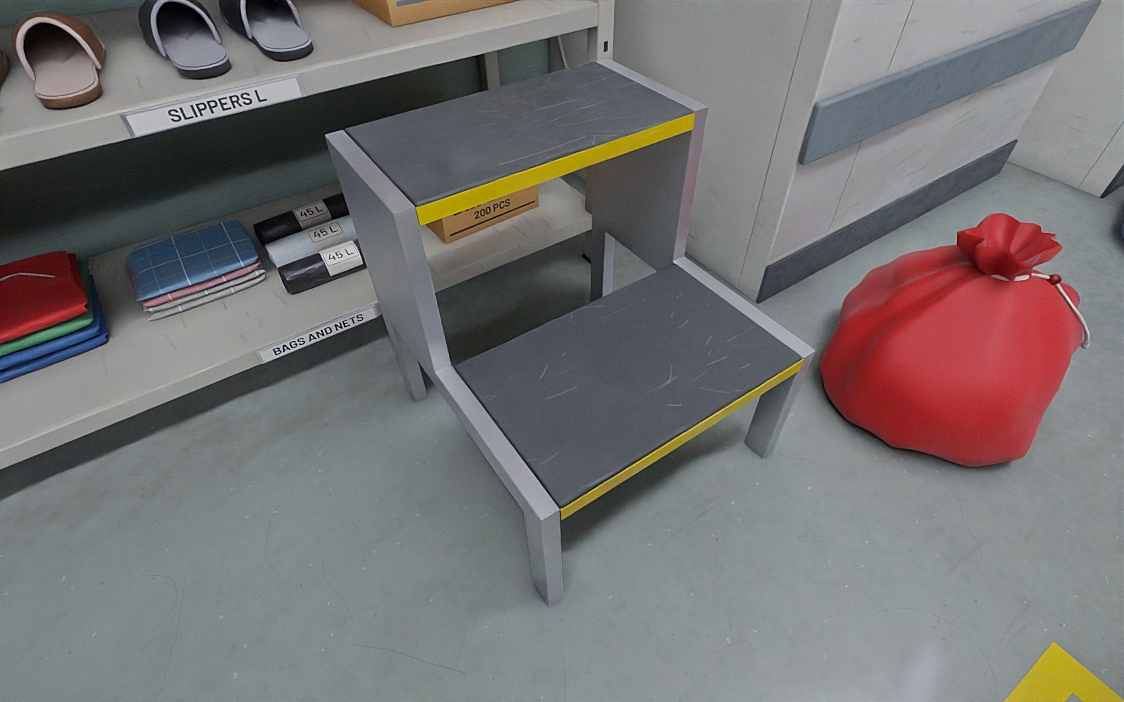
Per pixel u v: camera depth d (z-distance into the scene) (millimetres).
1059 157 1451
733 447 923
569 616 746
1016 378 790
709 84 1031
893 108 992
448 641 726
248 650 722
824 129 911
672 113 712
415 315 683
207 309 991
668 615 745
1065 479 875
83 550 817
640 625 737
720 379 715
